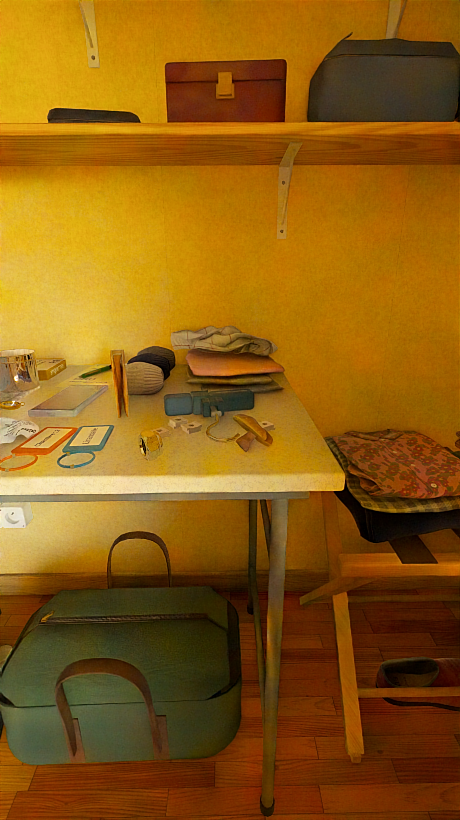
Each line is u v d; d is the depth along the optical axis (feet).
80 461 1.411
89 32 2.316
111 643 2.420
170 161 2.508
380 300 2.929
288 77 2.461
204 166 2.620
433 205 2.717
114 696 2.259
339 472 1.320
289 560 3.732
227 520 3.570
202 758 2.493
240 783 2.369
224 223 2.738
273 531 1.589
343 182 2.662
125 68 2.435
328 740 2.586
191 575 3.724
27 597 3.764
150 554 3.687
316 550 3.696
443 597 3.361
